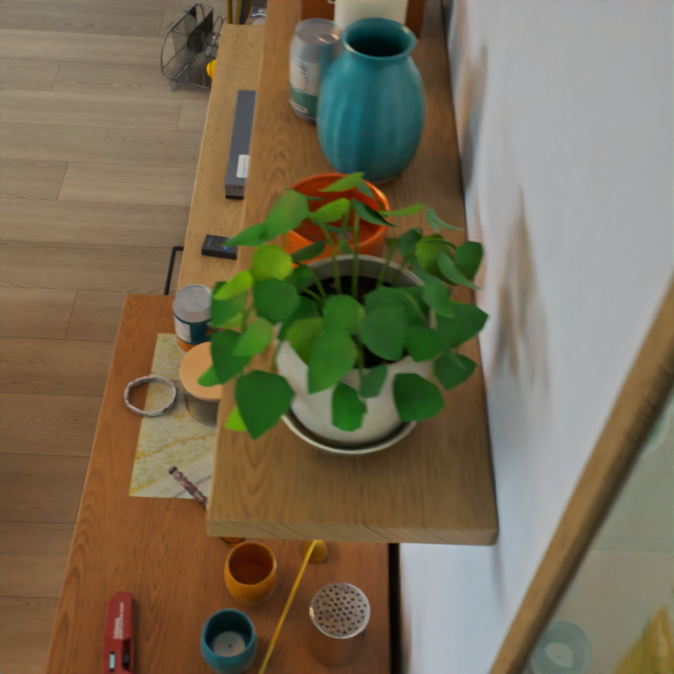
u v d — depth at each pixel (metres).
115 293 2.641
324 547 1.249
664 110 0.379
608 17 0.459
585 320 0.474
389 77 0.791
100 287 2.652
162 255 2.749
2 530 2.152
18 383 2.421
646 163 0.397
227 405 0.705
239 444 0.683
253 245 0.659
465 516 0.656
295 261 0.613
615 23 0.448
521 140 0.642
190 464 1.342
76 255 2.728
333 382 0.549
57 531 2.158
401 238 0.624
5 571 2.088
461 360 0.628
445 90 0.982
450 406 0.717
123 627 1.165
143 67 3.344
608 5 0.460
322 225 0.617
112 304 2.614
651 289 0.385
